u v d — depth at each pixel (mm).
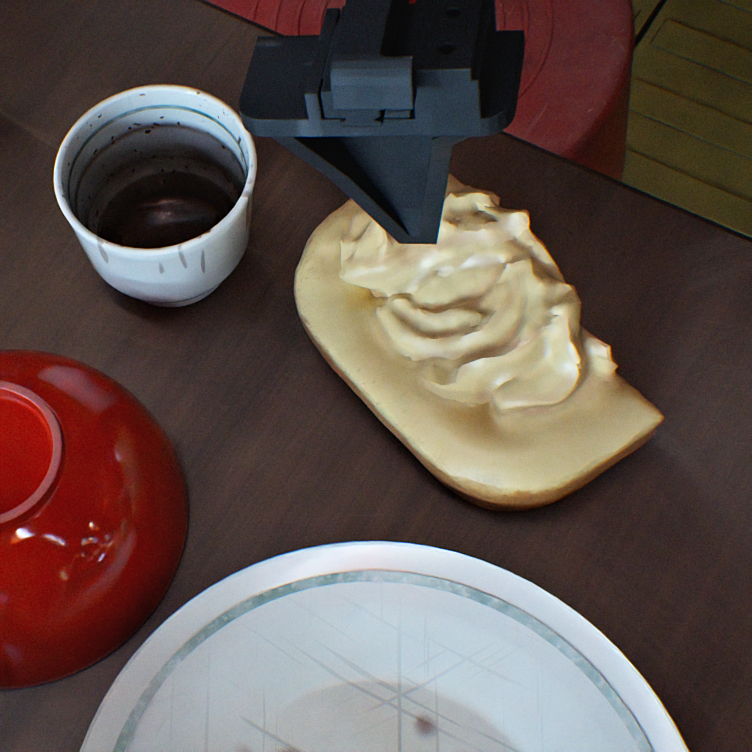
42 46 626
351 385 521
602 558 503
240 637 488
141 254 509
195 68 612
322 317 521
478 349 494
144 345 558
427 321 504
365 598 489
